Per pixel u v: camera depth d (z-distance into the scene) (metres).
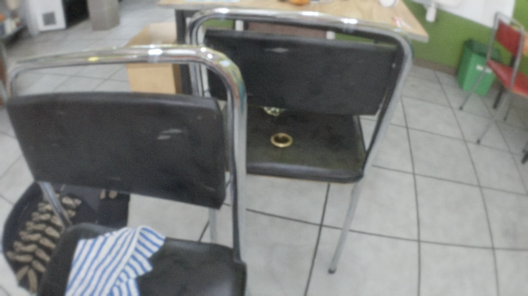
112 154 0.373
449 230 1.071
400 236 1.064
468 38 2.041
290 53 0.504
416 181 1.298
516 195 1.203
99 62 0.315
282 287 0.910
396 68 0.830
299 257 1.003
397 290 0.882
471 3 1.824
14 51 2.791
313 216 1.146
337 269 0.963
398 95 0.523
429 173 1.340
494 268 0.891
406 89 2.002
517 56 1.144
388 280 0.917
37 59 0.314
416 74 2.229
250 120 0.846
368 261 0.984
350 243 1.047
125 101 0.326
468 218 1.114
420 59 2.323
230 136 0.366
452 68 2.266
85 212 1.081
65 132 0.357
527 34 1.364
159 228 1.069
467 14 1.903
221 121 0.329
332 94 0.560
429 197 1.220
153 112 0.328
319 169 0.710
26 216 1.012
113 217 1.064
